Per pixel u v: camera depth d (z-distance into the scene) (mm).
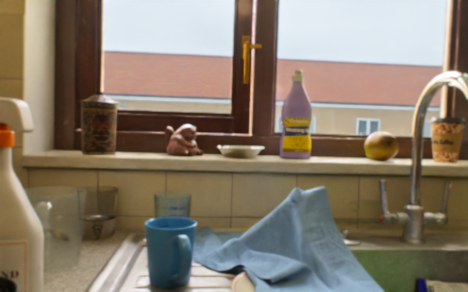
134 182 866
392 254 785
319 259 589
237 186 886
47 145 973
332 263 606
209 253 712
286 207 673
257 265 605
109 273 601
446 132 964
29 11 856
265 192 892
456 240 859
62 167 842
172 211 876
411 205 857
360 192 911
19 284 447
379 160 970
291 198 663
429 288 768
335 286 561
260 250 674
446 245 816
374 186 914
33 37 879
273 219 681
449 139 963
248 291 540
